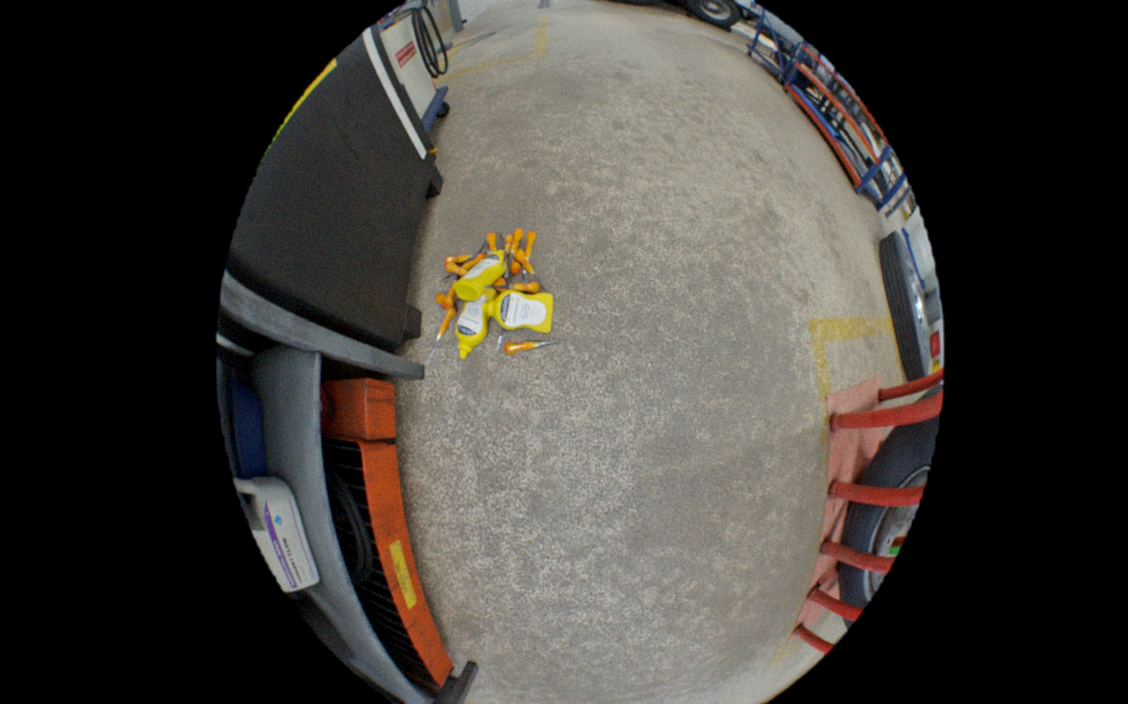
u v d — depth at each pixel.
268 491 0.172
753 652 0.485
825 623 0.424
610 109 0.905
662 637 0.550
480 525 0.628
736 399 0.687
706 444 0.666
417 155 0.615
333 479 0.425
